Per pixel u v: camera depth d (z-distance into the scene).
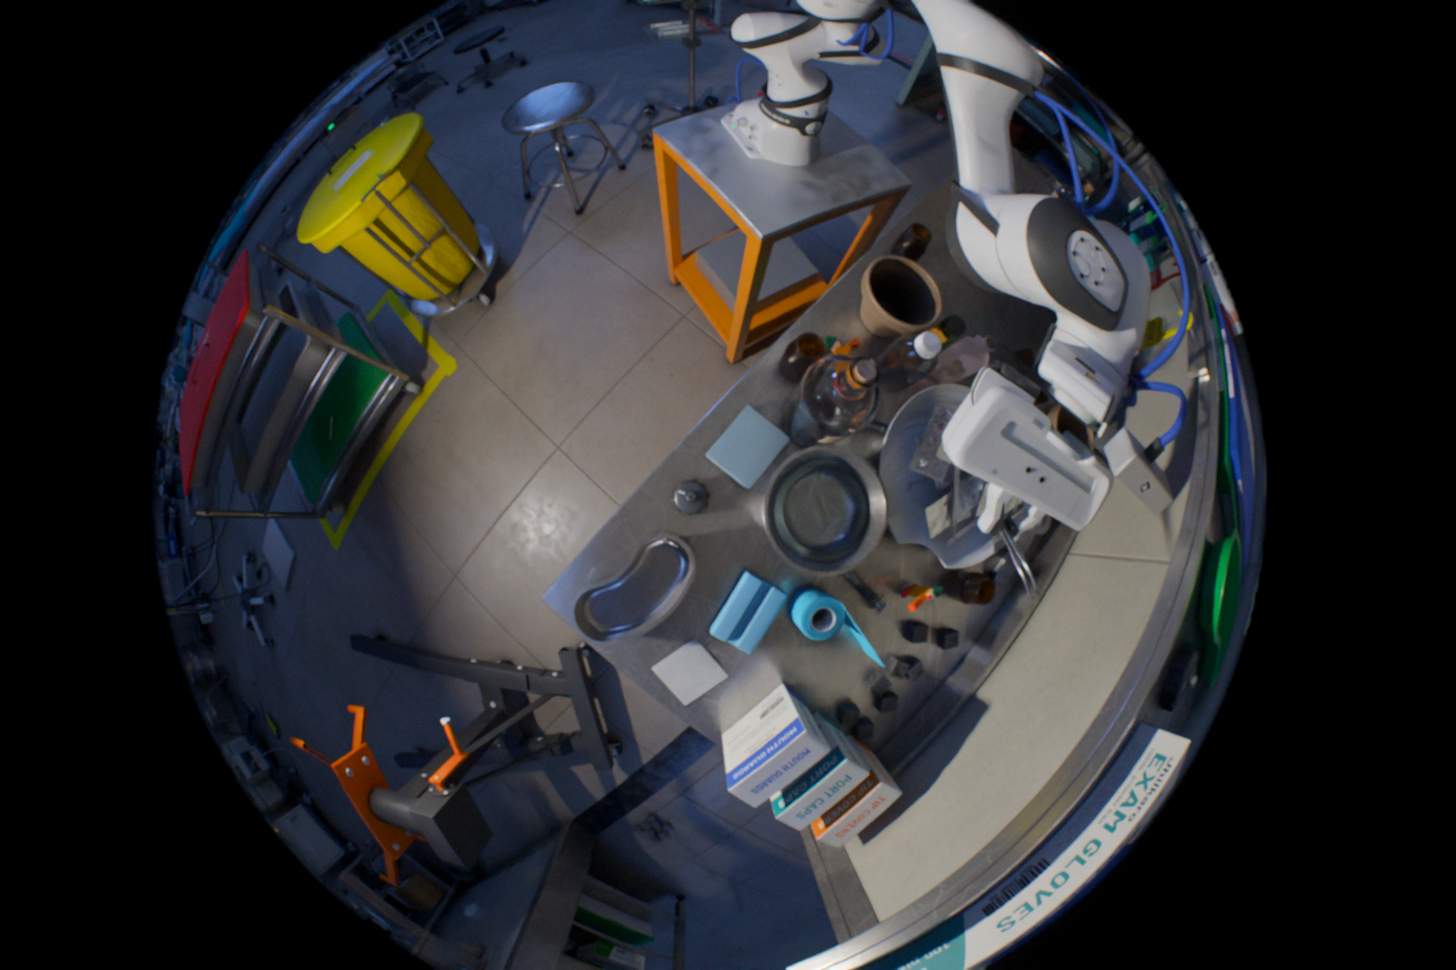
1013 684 0.458
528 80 1.528
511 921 0.720
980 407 0.291
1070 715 0.321
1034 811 0.125
